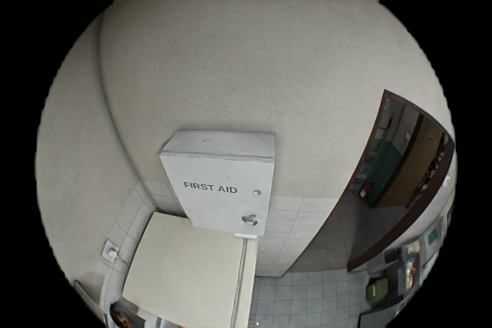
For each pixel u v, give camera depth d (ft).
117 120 1.612
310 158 1.665
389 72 0.881
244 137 1.467
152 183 2.347
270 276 5.548
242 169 1.295
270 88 1.254
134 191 2.202
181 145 1.402
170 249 2.099
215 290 1.695
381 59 0.835
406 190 6.408
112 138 1.668
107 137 1.572
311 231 2.696
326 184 1.883
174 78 1.260
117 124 1.654
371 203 7.530
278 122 1.452
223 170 1.329
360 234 6.500
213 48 1.069
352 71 1.008
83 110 1.080
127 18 0.758
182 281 1.750
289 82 1.195
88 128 1.221
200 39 1.017
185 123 1.573
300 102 1.294
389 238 3.324
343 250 6.052
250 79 1.224
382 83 0.980
